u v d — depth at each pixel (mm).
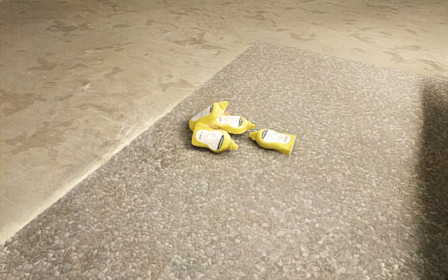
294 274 762
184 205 925
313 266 781
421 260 805
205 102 1411
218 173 1040
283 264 782
